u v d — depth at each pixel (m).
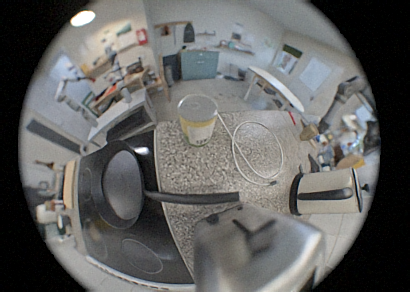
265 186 0.196
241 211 0.132
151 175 0.205
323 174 0.075
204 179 0.207
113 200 0.156
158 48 1.050
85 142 1.046
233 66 1.874
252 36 0.806
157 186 0.196
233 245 0.051
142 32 0.401
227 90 1.779
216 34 0.923
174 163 0.220
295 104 0.736
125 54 0.628
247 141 0.249
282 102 1.899
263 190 0.192
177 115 1.422
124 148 0.215
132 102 0.819
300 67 0.654
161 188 0.206
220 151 0.235
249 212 0.114
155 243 0.124
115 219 0.121
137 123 1.115
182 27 0.692
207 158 0.227
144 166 0.213
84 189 0.139
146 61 0.981
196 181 0.205
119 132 1.023
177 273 0.073
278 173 0.209
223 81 1.970
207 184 0.203
